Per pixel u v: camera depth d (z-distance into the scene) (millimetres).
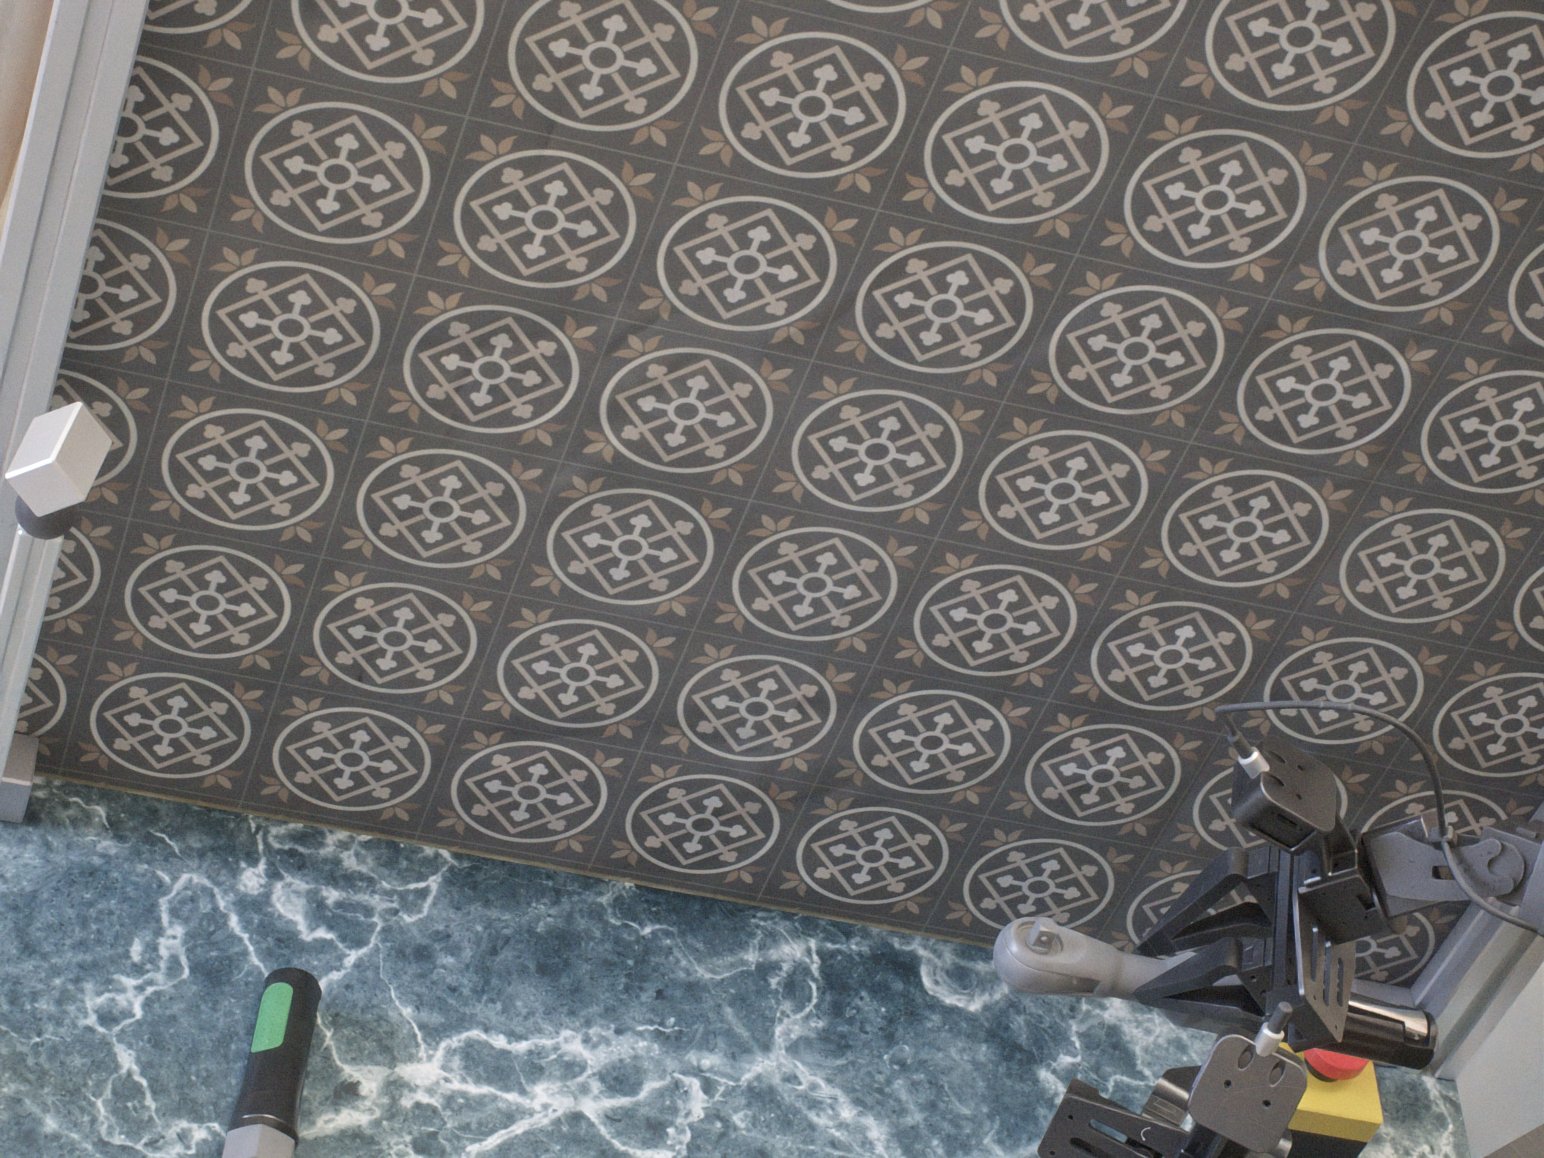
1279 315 1842
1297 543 1958
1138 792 2099
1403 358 1864
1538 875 1814
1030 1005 2176
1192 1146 1754
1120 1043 2176
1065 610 1991
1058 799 2102
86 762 2063
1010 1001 2173
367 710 2037
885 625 1997
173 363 1850
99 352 1844
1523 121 1756
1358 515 1944
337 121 1742
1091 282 1824
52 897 2015
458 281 1815
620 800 2095
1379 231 1804
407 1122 1982
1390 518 1946
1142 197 1785
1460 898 1835
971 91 1737
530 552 1951
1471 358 1865
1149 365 1864
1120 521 1943
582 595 1975
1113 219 1795
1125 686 2035
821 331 1843
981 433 1896
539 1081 2028
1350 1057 2115
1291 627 2004
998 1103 2116
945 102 1741
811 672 2022
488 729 2050
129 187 1769
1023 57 1723
